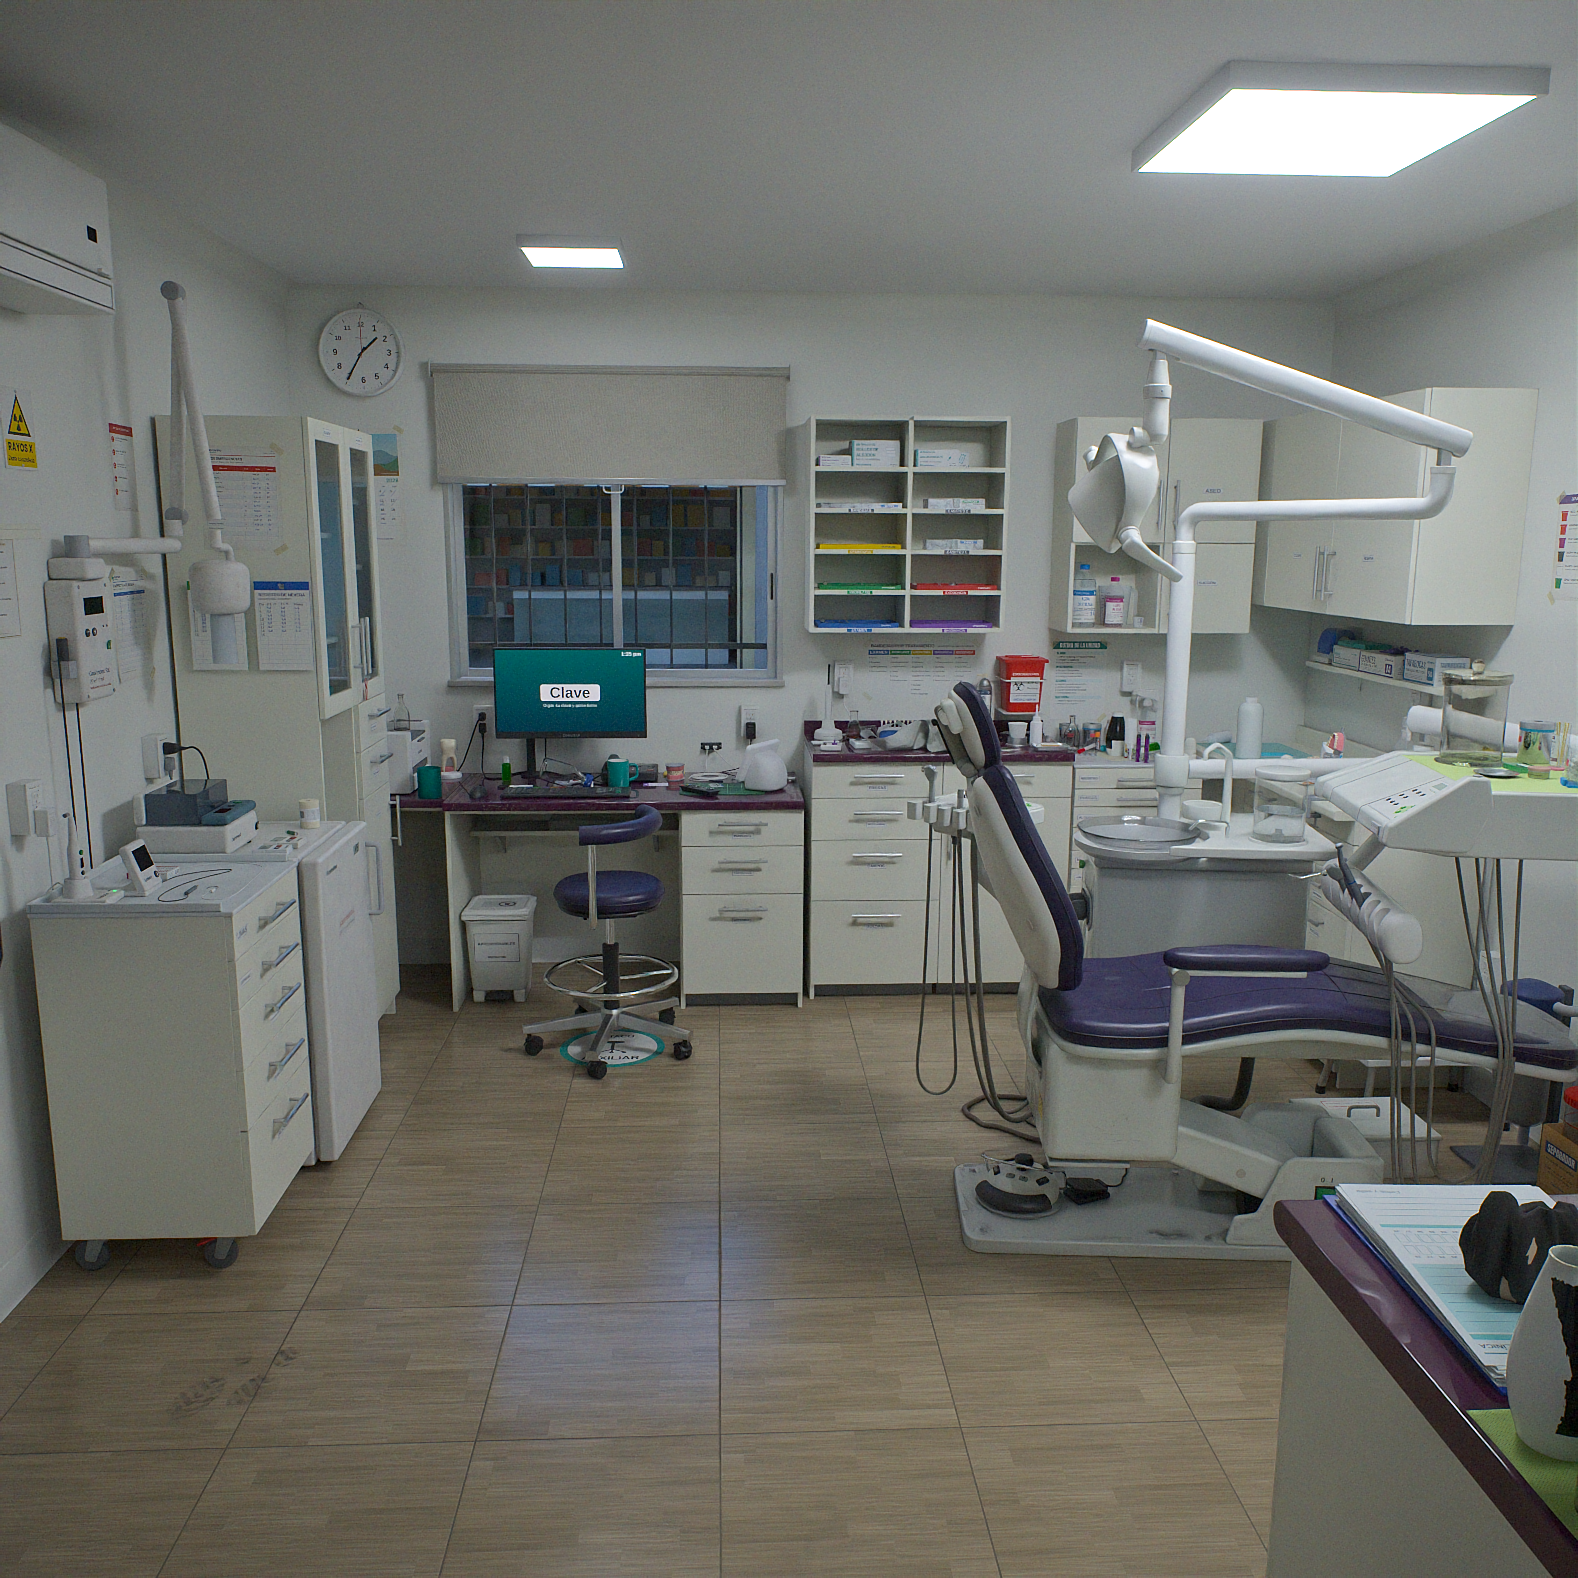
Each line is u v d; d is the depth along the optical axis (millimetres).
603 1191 3461
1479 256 4030
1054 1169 3273
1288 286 4688
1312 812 4265
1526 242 3804
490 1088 4098
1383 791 2992
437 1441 2506
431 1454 2470
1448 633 4241
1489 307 4008
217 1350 2780
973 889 3479
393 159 3154
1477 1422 1117
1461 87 2496
